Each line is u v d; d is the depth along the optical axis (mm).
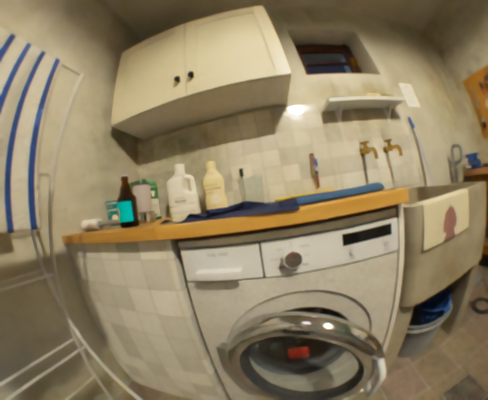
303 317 315
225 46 738
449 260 336
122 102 824
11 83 74
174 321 462
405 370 321
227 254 438
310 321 302
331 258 402
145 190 811
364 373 228
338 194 415
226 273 412
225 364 415
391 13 740
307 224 428
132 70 822
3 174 102
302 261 393
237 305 439
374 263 387
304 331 294
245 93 826
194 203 905
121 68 830
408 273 384
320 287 408
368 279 389
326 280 407
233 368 381
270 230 438
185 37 765
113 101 827
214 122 1056
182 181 908
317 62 1148
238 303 439
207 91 757
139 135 1049
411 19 675
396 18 778
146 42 808
